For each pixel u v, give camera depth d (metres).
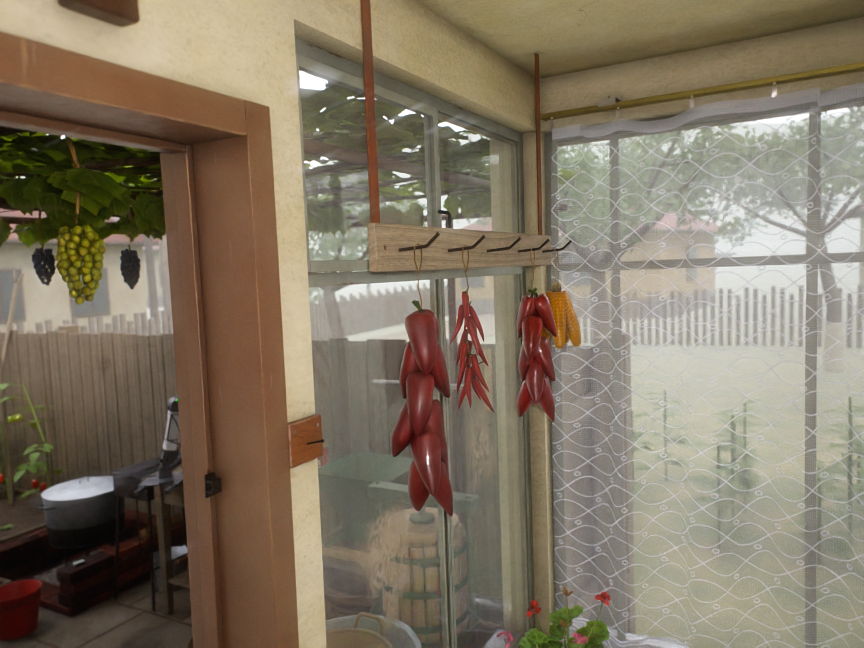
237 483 1.037
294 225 1.068
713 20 1.581
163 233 3.672
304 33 1.130
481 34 1.604
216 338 1.030
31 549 4.167
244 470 1.027
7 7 0.692
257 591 1.036
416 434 1.119
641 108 1.870
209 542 1.061
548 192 2.072
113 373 4.682
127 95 0.795
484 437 1.834
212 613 1.073
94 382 4.793
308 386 1.102
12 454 5.375
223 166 0.990
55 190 2.062
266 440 1.001
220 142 0.988
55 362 4.993
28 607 3.506
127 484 3.746
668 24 1.593
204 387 1.041
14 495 5.221
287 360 1.057
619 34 1.646
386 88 1.387
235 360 1.015
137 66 0.820
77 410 4.918
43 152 1.944
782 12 1.553
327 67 1.199
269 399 1.005
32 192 1.995
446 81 1.508
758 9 1.527
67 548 3.981
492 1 1.410
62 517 3.955
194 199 1.021
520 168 2.030
